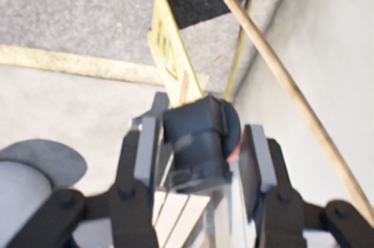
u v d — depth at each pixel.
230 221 1.639
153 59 1.634
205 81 1.734
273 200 0.125
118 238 0.103
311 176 1.056
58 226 0.110
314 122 0.677
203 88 1.766
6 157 2.138
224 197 1.764
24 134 1.983
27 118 1.888
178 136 0.155
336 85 0.991
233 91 1.790
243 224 1.500
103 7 1.428
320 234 0.122
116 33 1.524
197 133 0.151
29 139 2.016
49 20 1.458
